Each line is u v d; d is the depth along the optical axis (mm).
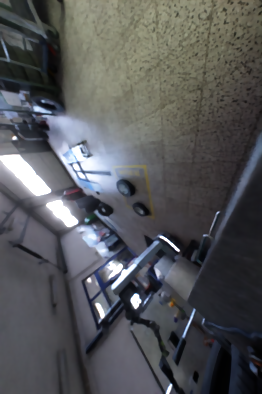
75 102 1609
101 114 1340
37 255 3707
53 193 6650
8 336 1860
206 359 1108
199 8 473
